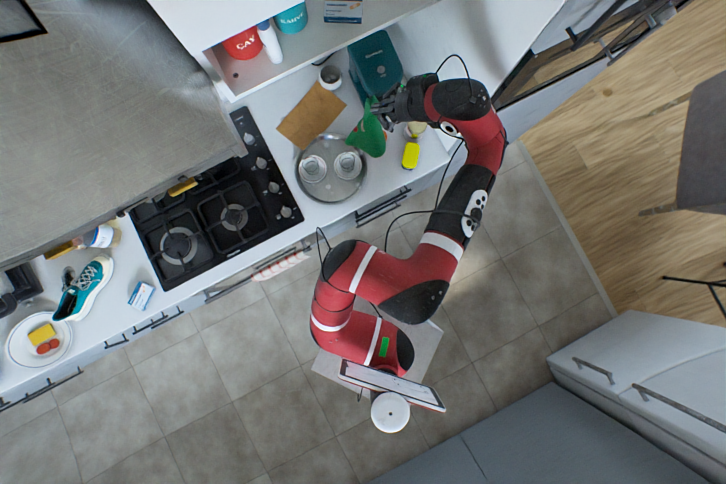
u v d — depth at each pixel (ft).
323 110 5.081
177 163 2.535
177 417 7.569
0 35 2.100
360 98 5.000
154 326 5.621
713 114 6.661
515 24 2.592
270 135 5.053
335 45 3.212
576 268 7.848
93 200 2.491
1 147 2.273
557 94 4.636
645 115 8.142
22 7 2.104
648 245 7.895
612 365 6.102
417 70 4.655
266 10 2.312
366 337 3.539
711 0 8.342
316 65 5.073
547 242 7.895
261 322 7.739
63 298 4.576
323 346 3.603
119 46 2.327
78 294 4.549
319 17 3.235
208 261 4.841
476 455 6.310
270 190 4.884
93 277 4.656
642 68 8.235
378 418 2.760
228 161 5.001
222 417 7.572
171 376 7.640
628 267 7.852
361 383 2.944
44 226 2.479
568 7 2.120
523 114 4.818
